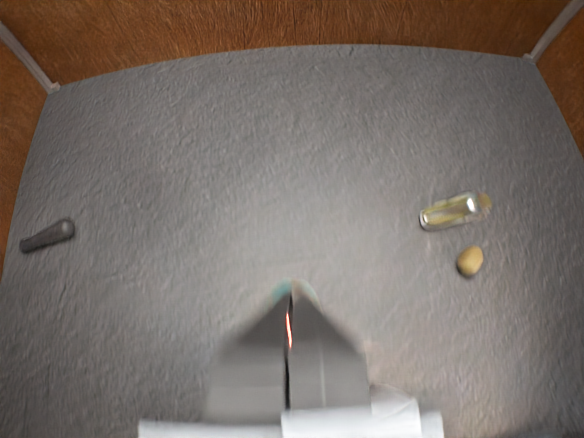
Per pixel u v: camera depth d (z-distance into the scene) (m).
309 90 0.732
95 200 0.660
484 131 0.684
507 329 0.535
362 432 0.087
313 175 0.657
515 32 0.697
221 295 0.584
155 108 0.735
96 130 0.725
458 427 0.482
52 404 0.515
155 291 0.590
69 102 0.768
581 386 0.485
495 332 0.536
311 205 0.636
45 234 0.601
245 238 0.618
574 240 0.585
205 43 0.756
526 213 0.612
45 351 0.551
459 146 0.671
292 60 0.768
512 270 0.573
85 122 0.737
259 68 0.762
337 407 0.097
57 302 0.586
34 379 0.531
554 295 0.549
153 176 0.672
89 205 0.657
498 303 0.554
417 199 0.632
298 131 0.693
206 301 0.581
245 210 0.637
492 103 0.713
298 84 0.739
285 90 0.734
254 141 0.689
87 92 0.775
